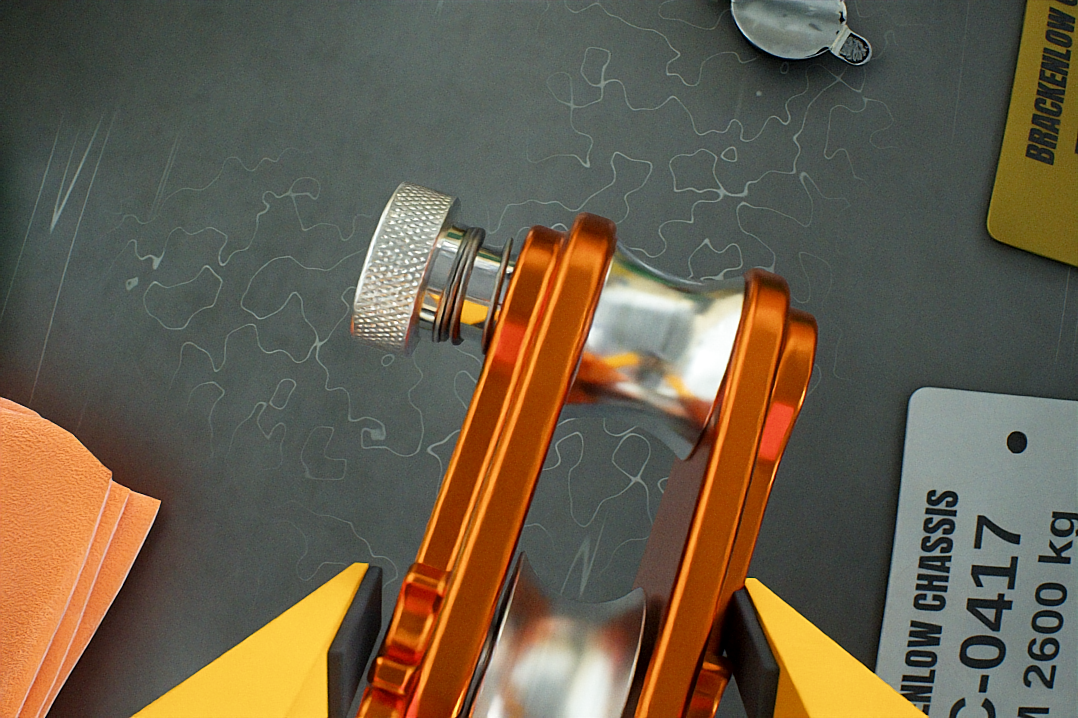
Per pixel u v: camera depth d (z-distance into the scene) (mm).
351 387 258
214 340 266
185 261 273
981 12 255
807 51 254
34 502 240
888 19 259
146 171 281
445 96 272
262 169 275
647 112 263
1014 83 248
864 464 235
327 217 269
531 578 151
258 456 257
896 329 241
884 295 243
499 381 162
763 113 258
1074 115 243
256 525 253
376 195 269
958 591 222
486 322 165
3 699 229
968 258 242
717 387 157
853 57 253
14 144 291
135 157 283
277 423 259
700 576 140
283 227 271
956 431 231
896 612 224
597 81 267
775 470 160
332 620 138
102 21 295
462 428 161
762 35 256
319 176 272
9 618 233
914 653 220
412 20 279
